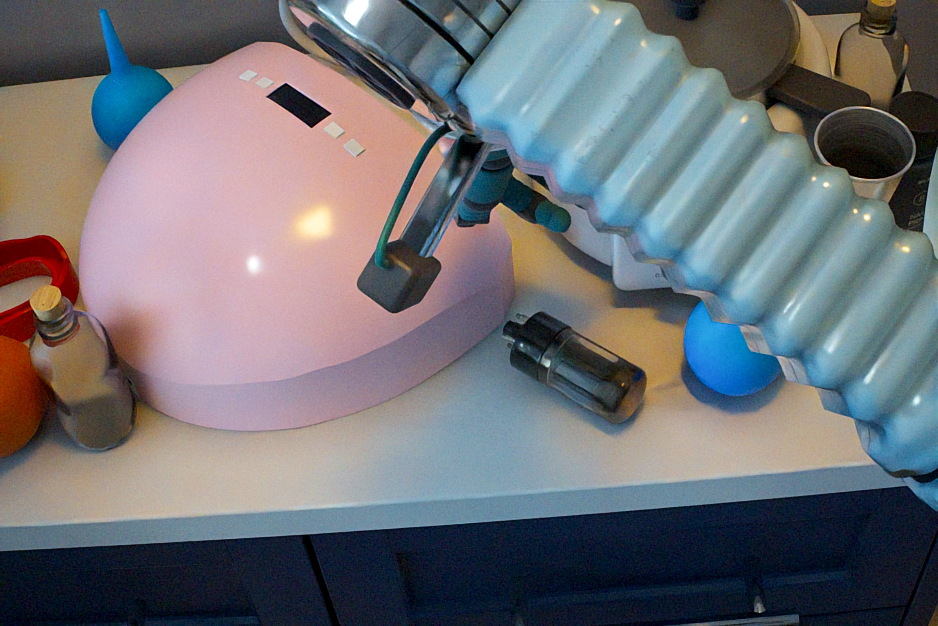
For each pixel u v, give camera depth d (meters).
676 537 0.755
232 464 0.698
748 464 0.676
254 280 0.668
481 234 0.701
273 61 0.736
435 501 0.679
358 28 0.414
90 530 0.690
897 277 0.416
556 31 0.420
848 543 0.771
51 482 0.698
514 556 0.763
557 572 0.780
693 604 0.804
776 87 0.679
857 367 0.419
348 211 0.676
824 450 0.677
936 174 0.604
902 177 0.697
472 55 0.430
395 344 0.685
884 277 0.417
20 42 0.878
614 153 0.420
